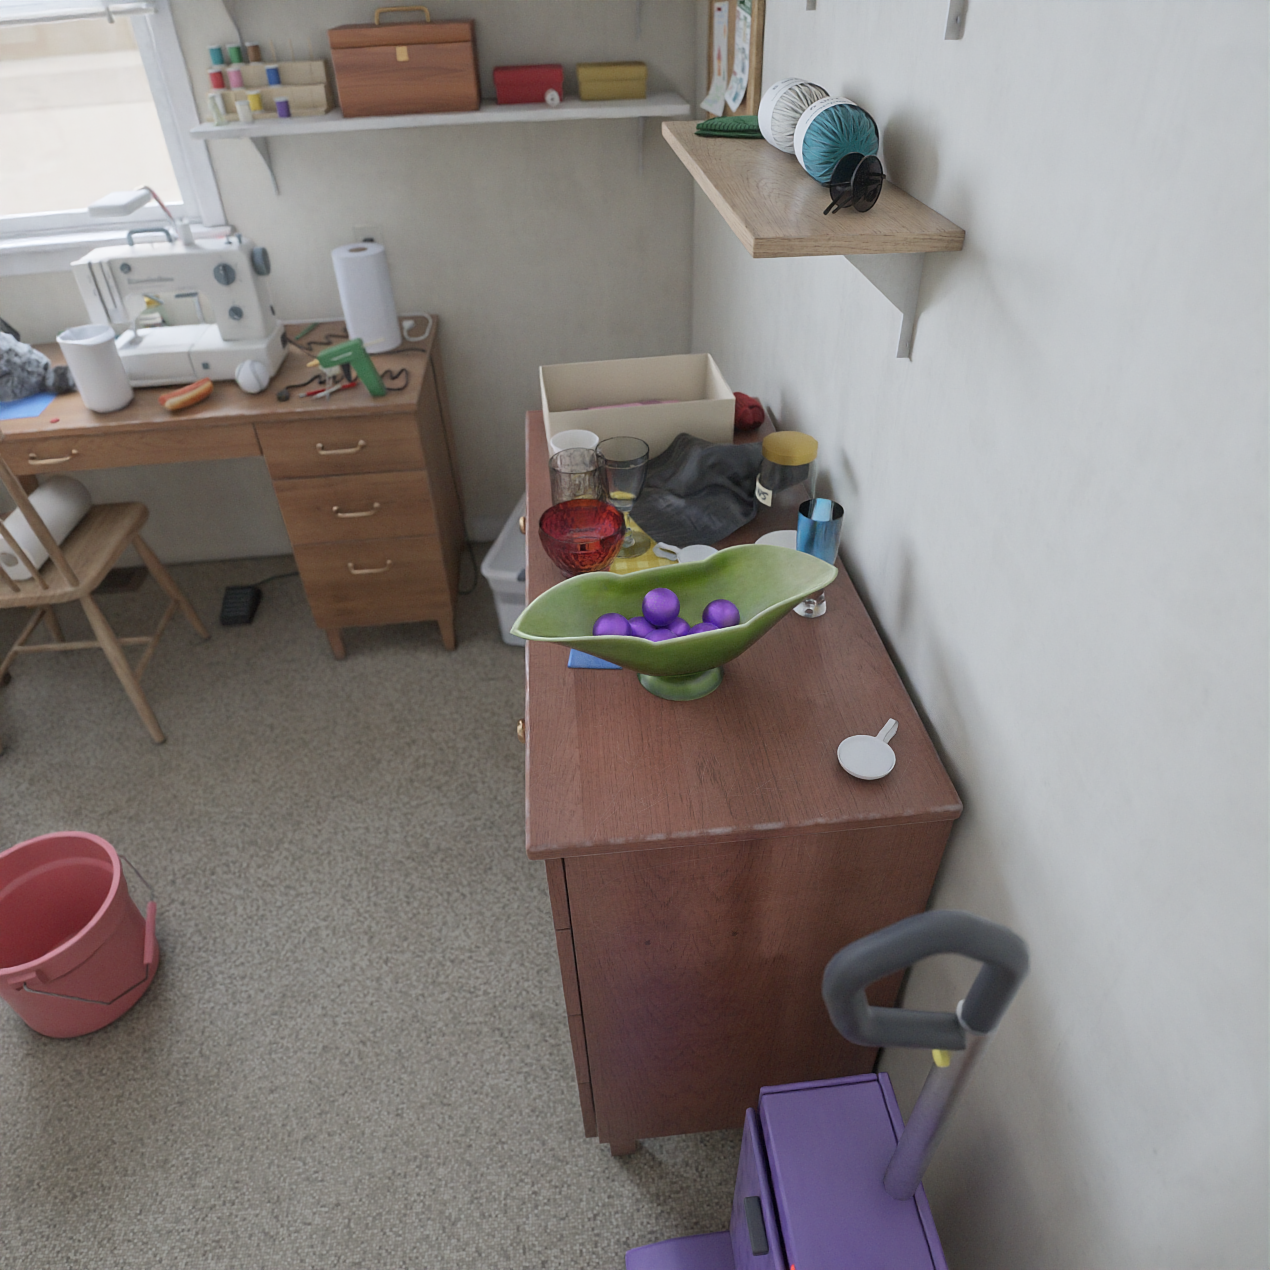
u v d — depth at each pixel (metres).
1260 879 0.494
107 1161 1.392
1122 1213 0.653
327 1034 1.566
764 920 0.977
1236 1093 0.522
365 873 1.842
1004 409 0.755
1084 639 0.661
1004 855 0.821
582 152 2.181
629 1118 1.266
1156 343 0.550
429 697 2.268
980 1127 0.913
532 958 1.682
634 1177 1.373
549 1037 1.558
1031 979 0.782
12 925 1.604
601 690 1.013
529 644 1.081
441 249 2.291
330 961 1.681
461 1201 1.349
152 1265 1.275
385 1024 1.580
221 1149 1.410
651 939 0.977
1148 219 0.545
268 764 2.092
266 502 2.692
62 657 2.423
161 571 2.281
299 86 1.949
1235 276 0.477
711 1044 1.147
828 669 1.034
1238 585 0.497
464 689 2.290
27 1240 1.298
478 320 2.417
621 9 1.998
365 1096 1.479
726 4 1.651
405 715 2.217
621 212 2.280
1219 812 0.526
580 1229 1.316
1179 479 0.540
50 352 2.245
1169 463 0.548
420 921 1.749
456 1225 1.322
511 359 2.495
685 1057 1.163
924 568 0.962
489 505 2.780
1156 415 0.556
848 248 0.793
